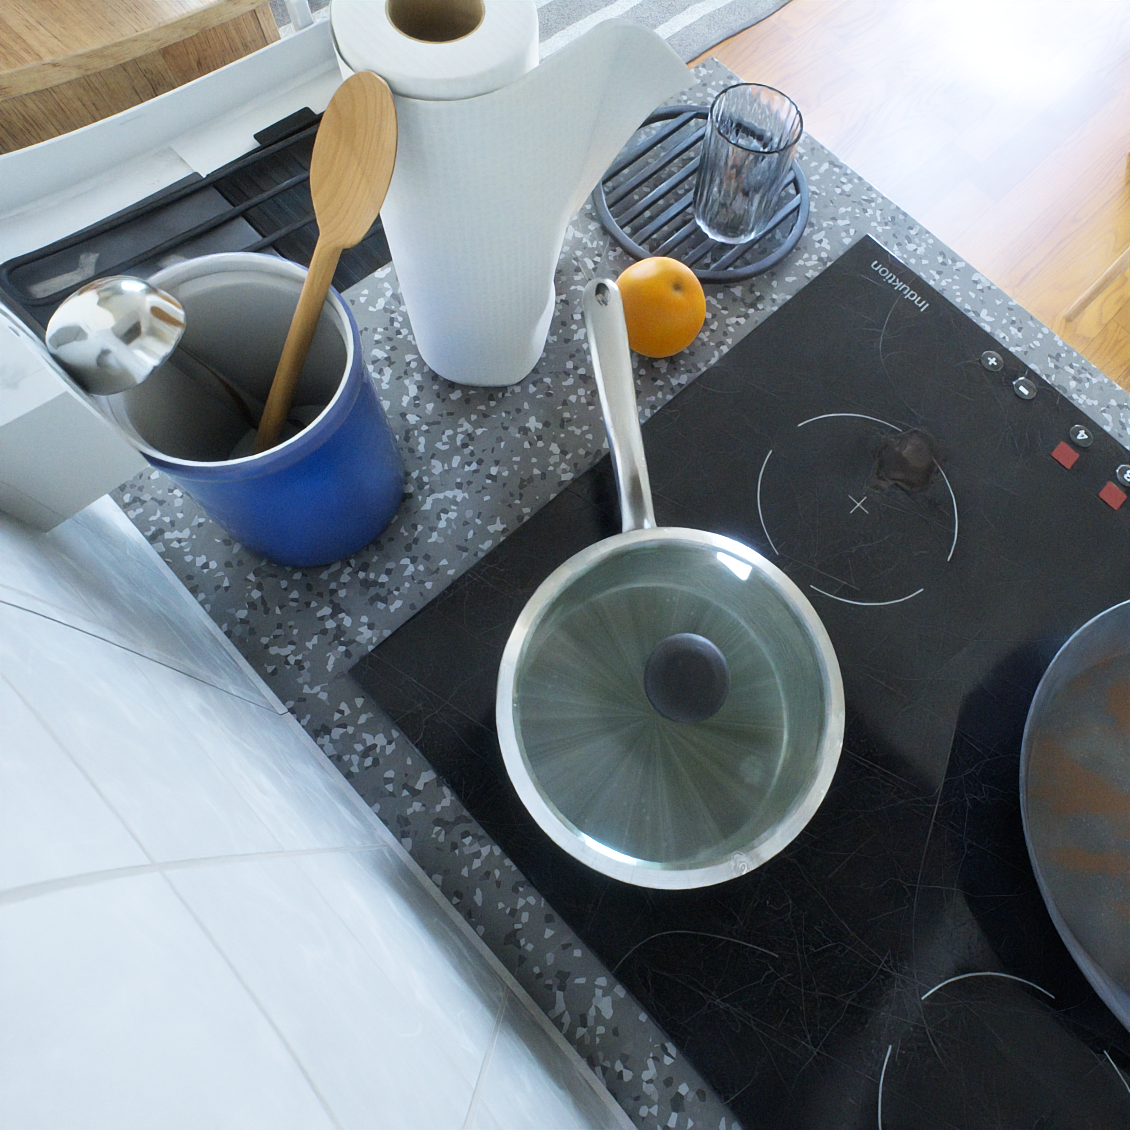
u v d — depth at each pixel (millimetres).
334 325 434
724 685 375
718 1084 436
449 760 482
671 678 373
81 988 144
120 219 793
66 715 214
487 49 361
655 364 612
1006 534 586
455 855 468
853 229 687
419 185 404
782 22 2123
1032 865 451
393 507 529
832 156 717
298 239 833
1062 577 578
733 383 607
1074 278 1905
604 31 400
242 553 519
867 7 2190
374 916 318
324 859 319
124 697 262
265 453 379
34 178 799
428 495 550
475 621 515
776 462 586
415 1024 262
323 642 505
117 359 347
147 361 354
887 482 590
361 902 317
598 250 646
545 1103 327
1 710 190
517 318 520
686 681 373
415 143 378
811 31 2123
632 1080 437
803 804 402
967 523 586
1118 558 590
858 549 567
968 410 623
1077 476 613
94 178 833
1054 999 473
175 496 528
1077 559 585
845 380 620
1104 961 479
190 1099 147
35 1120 125
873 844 493
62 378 333
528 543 539
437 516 545
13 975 136
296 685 493
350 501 468
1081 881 495
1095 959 479
